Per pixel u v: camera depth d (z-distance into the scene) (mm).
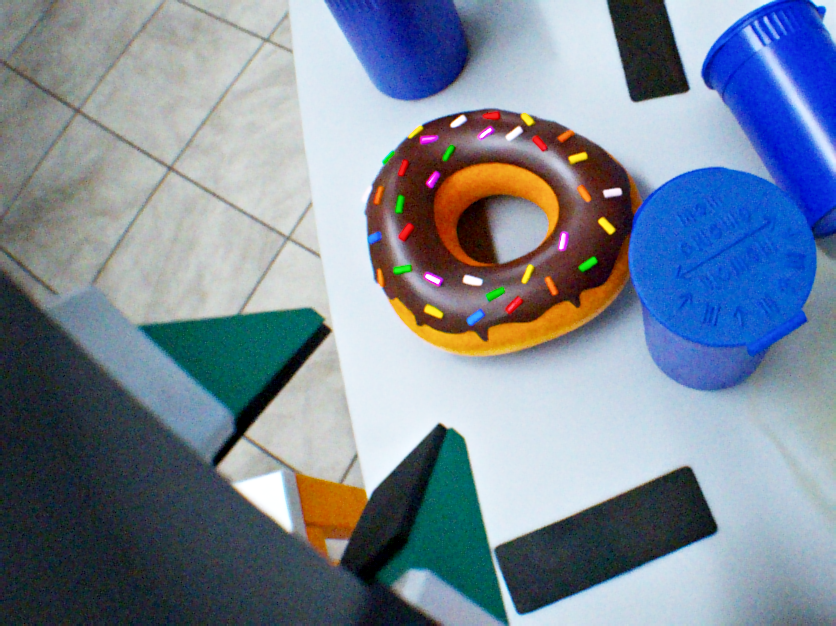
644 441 275
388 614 60
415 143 283
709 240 220
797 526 262
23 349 50
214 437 72
